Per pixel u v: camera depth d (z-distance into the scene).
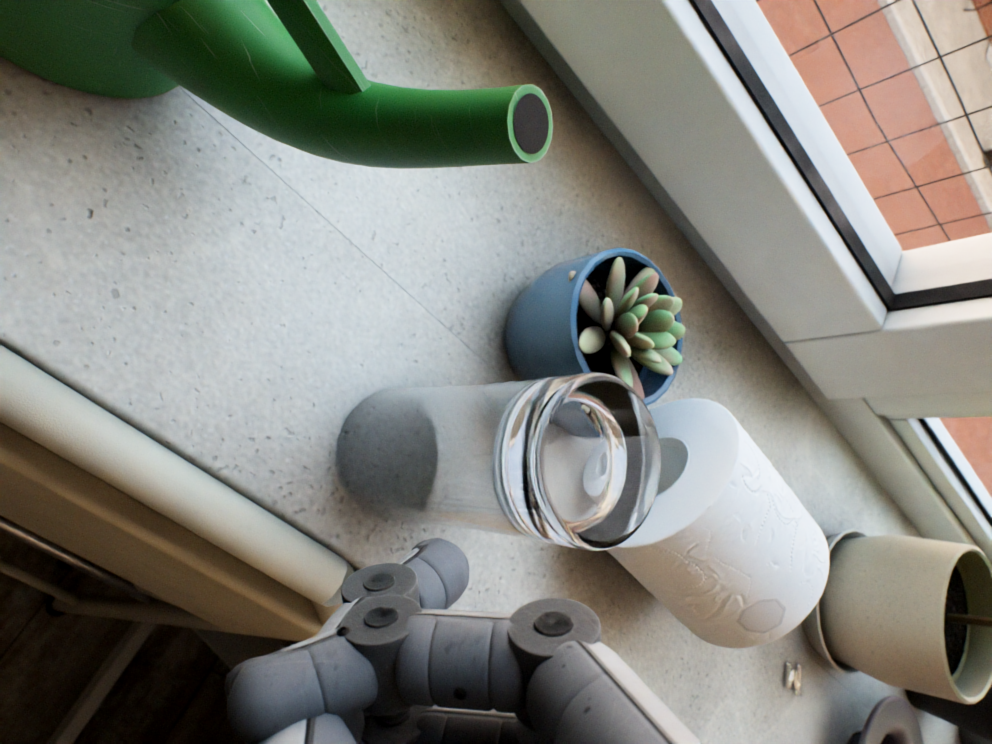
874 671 0.480
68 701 0.948
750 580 0.335
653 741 0.097
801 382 0.542
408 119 0.197
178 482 0.256
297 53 0.220
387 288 0.326
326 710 0.121
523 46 0.391
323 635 0.129
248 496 0.282
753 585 0.337
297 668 0.120
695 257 0.473
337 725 0.120
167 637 1.028
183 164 0.275
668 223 0.458
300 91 0.215
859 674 0.564
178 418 0.267
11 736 0.908
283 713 0.116
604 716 0.103
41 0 0.203
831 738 0.531
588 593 0.389
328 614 0.306
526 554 0.365
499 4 0.382
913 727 0.549
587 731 0.103
